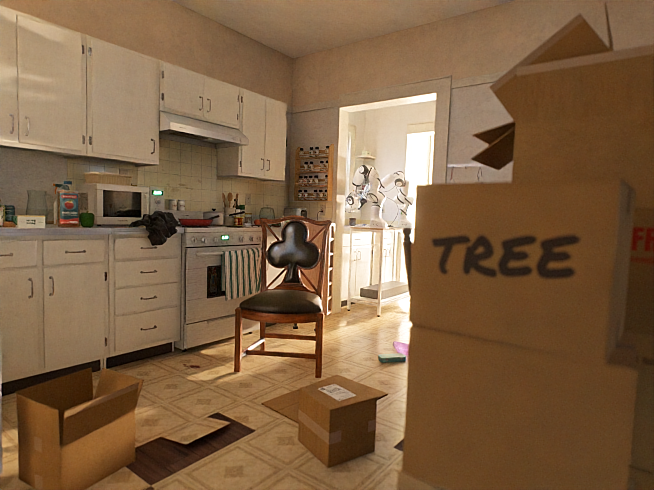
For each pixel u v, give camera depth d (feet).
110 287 8.632
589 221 2.592
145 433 6.421
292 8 11.546
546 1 10.290
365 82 13.455
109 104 9.235
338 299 14.844
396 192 18.469
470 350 3.039
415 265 3.369
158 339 9.541
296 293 9.288
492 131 4.475
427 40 12.157
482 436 3.009
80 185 9.321
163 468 5.579
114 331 8.744
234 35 13.090
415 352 3.285
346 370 9.343
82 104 8.838
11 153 8.761
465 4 11.002
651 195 3.573
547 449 2.771
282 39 13.621
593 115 3.801
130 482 5.260
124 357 9.232
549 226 2.736
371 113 19.082
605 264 2.546
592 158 3.817
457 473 3.124
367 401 5.995
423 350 3.247
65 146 8.604
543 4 10.331
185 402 7.506
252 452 6.014
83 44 8.769
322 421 5.800
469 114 11.512
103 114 9.150
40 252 7.586
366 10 11.510
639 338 3.628
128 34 10.497
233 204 13.519
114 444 5.416
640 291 3.637
